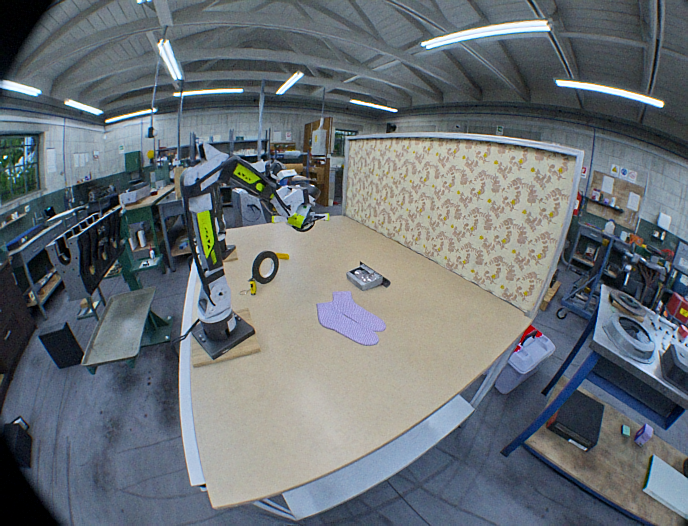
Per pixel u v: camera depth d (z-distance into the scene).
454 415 0.903
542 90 3.071
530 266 0.725
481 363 0.537
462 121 4.831
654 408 0.300
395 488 0.728
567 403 0.814
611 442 0.549
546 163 0.599
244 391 0.403
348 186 1.674
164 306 1.626
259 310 0.664
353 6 2.052
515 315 0.736
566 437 0.682
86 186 2.231
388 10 2.522
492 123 4.235
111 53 1.062
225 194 5.462
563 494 0.506
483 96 4.191
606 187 2.643
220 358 0.455
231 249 0.984
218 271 0.456
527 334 1.244
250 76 3.436
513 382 1.164
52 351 0.473
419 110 5.776
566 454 0.607
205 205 0.393
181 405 0.323
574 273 3.160
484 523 0.505
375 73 3.836
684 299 0.814
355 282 0.849
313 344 0.569
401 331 0.646
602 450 0.535
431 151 0.998
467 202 0.905
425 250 1.161
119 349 0.694
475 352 0.575
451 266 1.036
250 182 0.458
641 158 1.918
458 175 0.909
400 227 1.291
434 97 4.892
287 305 0.706
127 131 3.046
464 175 0.886
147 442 0.588
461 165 0.885
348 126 6.762
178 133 3.089
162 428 0.710
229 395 0.384
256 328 0.590
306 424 0.364
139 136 3.339
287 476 0.261
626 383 0.437
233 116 4.722
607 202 2.634
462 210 0.933
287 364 0.496
